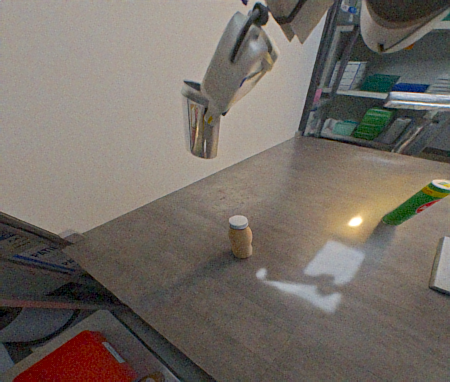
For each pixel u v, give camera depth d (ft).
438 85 3.880
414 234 1.696
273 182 2.321
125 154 1.500
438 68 4.299
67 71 1.007
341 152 3.015
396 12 0.347
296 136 3.478
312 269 1.415
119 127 1.350
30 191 1.214
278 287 1.306
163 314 1.165
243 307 1.203
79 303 2.202
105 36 1.026
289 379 0.944
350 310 1.197
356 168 2.618
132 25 1.074
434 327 1.129
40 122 1.053
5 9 0.779
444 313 1.190
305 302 1.231
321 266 1.435
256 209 1.930
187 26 1.263
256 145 2.786
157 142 1.631
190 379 2.691
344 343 1.062
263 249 1.550
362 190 2.213
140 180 1.747
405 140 4.019
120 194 1.690
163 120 1.548
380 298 1.257
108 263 1.433
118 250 1.524
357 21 2.802
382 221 1.819
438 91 3.961
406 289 1.306
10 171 1.090
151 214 1.854
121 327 2.514
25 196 1.212
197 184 2.267
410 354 1.028
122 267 1.408
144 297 1.243
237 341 1.063
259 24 0.481
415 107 3.129
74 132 1.187
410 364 0.995
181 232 1.680
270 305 1.214
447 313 1.190
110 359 2.252
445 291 1.262
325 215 1.874
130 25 1.068
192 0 1.196
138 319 3.272
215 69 0.522
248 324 1.129
